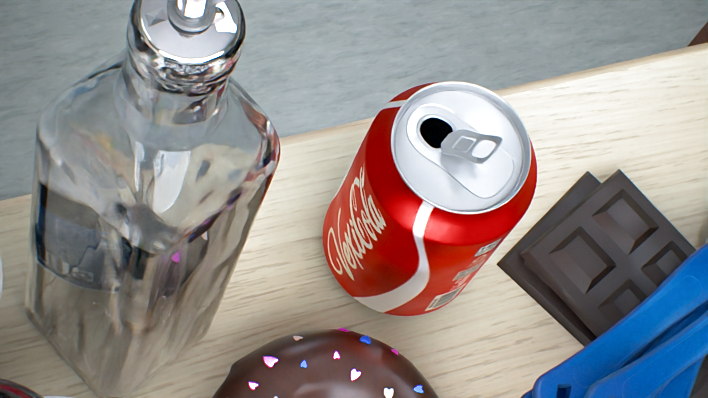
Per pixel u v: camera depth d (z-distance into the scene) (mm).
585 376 652
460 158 612
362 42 1587
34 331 664
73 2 1540
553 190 735
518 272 714
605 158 747
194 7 422
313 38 1578
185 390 668
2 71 1501
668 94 766
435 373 693
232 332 681
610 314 705
